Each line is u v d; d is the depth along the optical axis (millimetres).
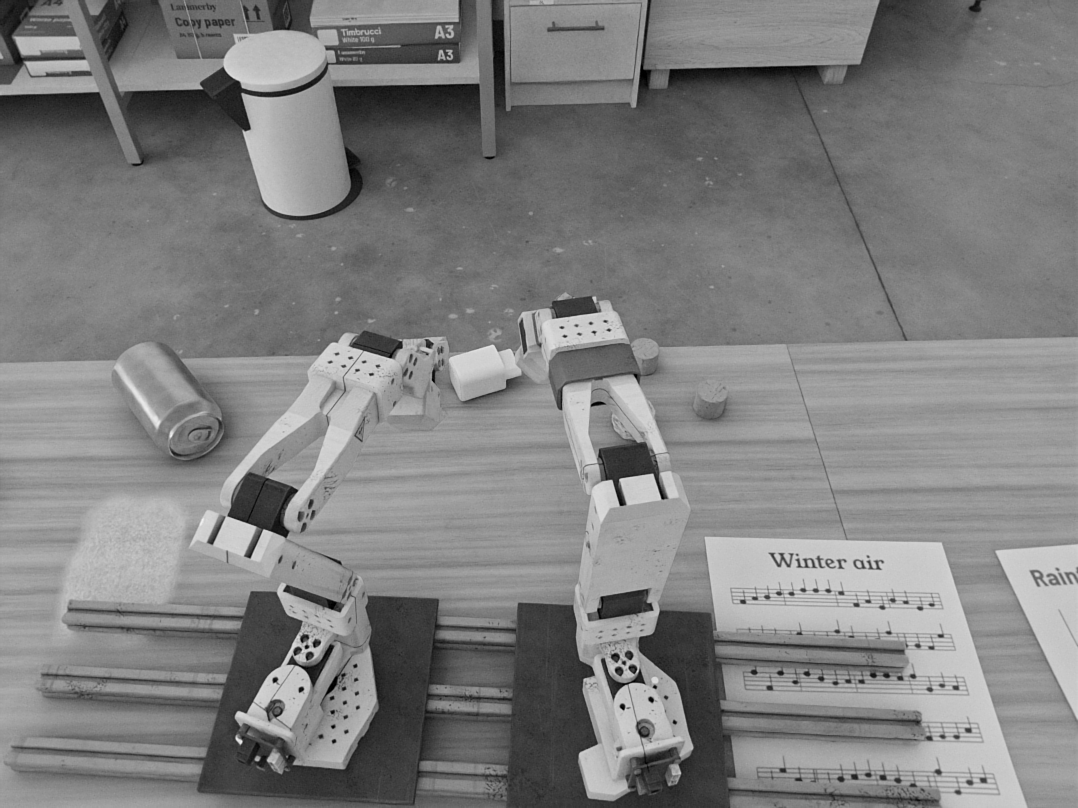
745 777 668
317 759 641
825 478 843
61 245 2457
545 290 2315
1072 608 752
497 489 839
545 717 673
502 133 2778
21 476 858
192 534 813
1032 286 2296
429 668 700
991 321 2217
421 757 682
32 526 821
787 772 670
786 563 784
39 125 2841
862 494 831
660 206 2532
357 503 832
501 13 2998
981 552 790
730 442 872
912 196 2542
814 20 2735
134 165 2687
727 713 683
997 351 945
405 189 2601
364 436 564
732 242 2426
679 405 903
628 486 498
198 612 740
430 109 2869
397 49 2591
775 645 718
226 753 660
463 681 720
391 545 802
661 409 900
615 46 2698
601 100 2869
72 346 2207
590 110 2852
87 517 827
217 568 790
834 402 903
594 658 640
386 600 737
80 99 2935
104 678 708
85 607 745
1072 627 741
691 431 881
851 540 799
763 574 777
